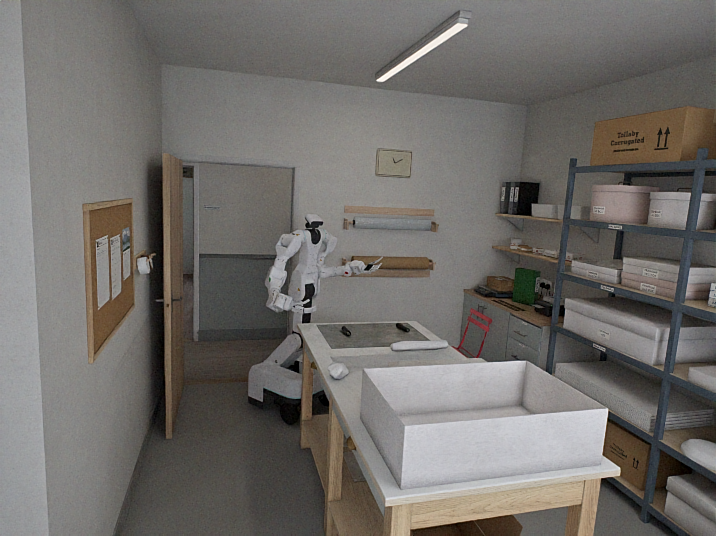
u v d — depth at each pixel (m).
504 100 4.704
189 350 5.366
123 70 2.549
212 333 5.720
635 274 3.002
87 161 1.907
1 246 1.360
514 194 4.673
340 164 4.487
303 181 4.422
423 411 2.094
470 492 1.585
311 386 3.393
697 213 2.559
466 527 2.290
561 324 3.645
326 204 4.514
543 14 2.495
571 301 3.460
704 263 3.066
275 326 5.923
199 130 4.119
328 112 4.381
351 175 4.532
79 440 1.835
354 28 2.860
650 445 2.893
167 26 3.003
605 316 3.149
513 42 2.963
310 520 2.710
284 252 3.529
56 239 1.567
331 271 3.931
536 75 3.709
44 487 1.496
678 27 2.577
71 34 1.699
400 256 4.796
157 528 2.585
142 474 3.053
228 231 5.592
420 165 4.697
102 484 2.186
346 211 4.559
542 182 4.647
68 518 1.713
